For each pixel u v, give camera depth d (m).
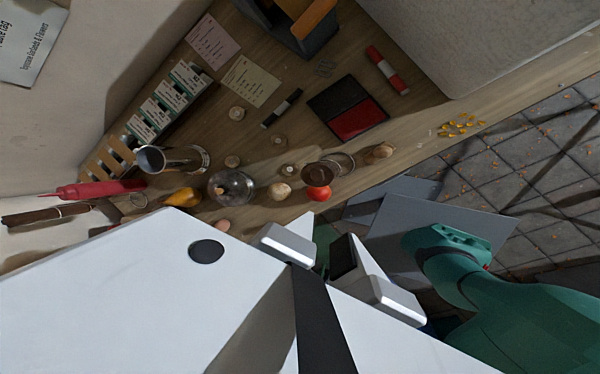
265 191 0.486
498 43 0.208
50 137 0.505
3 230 0.559
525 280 1.033
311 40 0.337
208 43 0.436
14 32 0.305
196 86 0.424
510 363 0.224
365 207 1.152
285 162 0.455
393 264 0.607
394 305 0.054
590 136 0.841
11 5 0.280
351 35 0.363
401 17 0.289
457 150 0.980
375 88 0.372
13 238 0.561
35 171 0.579
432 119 0.360
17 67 0.344
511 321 0.239
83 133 0.547
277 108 0.415
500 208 0.988
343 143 0.398
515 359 0.222
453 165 0.999
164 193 0.578
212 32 0.428
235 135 0.473
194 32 0.439
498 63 0.224
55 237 0.625
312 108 0.408
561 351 0.202
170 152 0.416
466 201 1.021
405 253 0.590
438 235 0.496
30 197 0.655
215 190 0.409
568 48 0.294
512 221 0.498
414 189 1.059
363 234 1.209
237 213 0.524
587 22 0.150
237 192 0.428
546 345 0.209
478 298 0.294
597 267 0.901
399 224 0.575
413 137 0.374
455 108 0.347
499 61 0.221
